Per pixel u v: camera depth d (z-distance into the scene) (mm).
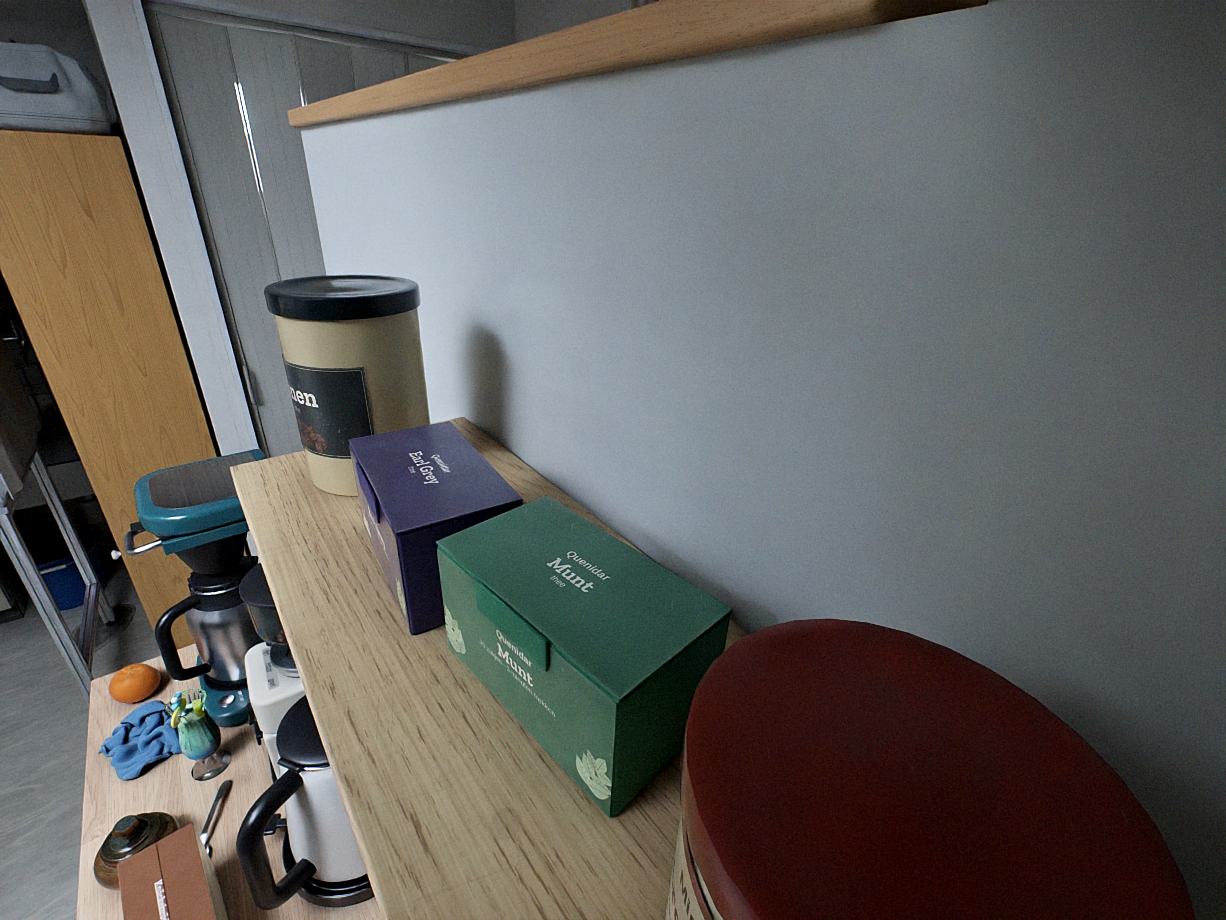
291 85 1670
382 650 297
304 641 301
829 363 244
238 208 1713
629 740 209
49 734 1841
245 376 1830
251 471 465
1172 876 113
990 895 110
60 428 2415
